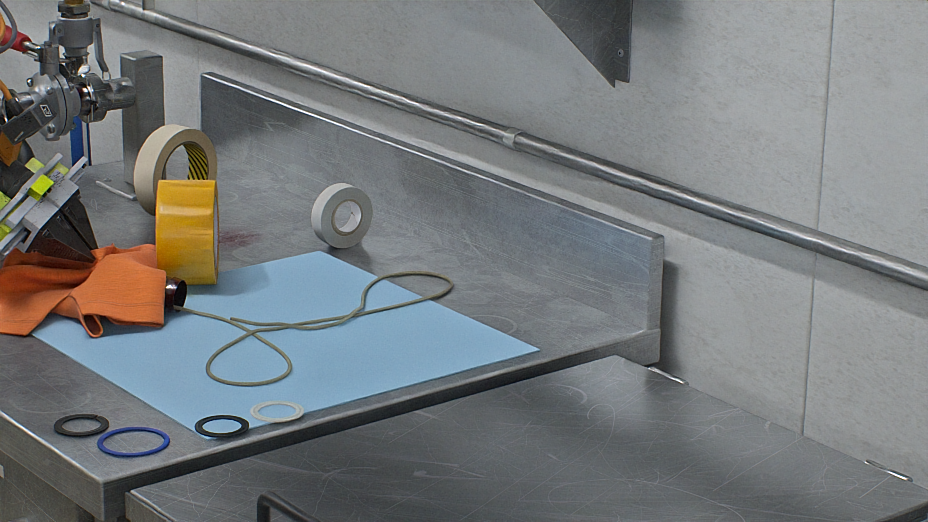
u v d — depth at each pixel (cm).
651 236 219.5
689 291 221.9
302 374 208.1
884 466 191.6
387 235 251.2
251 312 224.7
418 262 241.9
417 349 215.1
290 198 264.8
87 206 260.2
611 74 224.2
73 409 199.2
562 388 208.0
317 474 187.8
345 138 259.8
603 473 189.0
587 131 230.0
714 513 181.5
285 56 270.4
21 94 253.7
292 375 207.8
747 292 215.1
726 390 220.1
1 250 215.9
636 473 189.1
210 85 282.6
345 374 208.3
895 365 201.1
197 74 292.7
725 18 210.5
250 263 240.6
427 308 226.8
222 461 191.9
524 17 234.9
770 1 205.3
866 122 198.4
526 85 236.8
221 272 236.9
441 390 206.2
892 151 196.6
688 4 214.2
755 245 212.9
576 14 219.0
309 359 212.0
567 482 187.0
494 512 180.9
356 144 258.1
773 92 207.2
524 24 235.2
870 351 203.3
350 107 264.8
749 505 183.1
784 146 207.3
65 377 206.8
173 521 178.7
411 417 200.4
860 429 206.2
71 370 208.6
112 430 194.1
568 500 183.5
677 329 224.4
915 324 198.2
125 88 261.0
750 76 209.2
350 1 260.7
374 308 226.5
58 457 189.9
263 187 269.2
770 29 206.0
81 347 214.1
